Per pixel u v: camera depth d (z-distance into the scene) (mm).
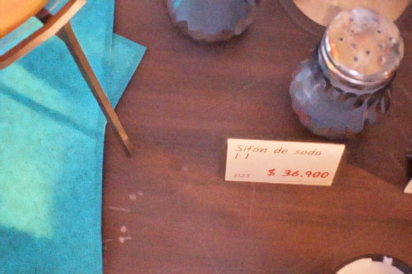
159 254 341
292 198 351
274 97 371
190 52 379
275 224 346
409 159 359
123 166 356
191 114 367
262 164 339
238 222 347
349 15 298
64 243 339
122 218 347
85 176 350
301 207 350
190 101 369
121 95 370
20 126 351
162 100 369
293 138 362
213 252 341
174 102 369
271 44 382
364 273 311
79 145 355
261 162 337
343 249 342
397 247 342
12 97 356
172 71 375
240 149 328
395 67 292
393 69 292
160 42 382
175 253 341
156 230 345
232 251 342
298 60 378
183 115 367
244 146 326
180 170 356
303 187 353
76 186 348
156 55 379
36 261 332
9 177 335
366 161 358
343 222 347
